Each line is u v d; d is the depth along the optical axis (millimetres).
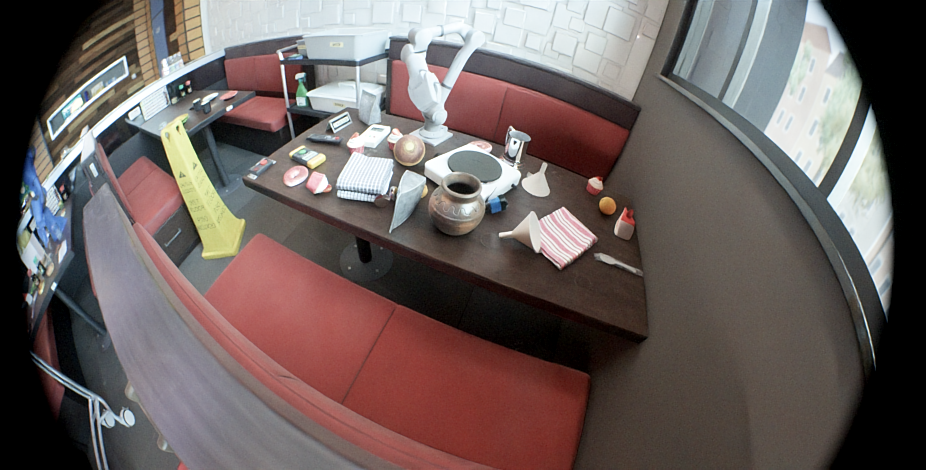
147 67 1719
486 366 807
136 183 1054
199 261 1299
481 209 689
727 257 401
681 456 289
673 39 750
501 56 1222
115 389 519
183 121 1072
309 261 968
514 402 736
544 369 819
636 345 666
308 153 896
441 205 668
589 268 754
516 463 607
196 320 298
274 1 1365
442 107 994
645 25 917
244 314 761
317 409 291
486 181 840
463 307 1445
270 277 877
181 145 847
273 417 157
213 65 1695
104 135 747
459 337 864
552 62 1340
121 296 159
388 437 298
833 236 116
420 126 1166
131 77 1484
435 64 1373
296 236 1577
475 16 1263
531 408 726
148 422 553
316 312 832
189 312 300
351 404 666
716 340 361
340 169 890
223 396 152
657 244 746
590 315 648
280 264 921
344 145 995
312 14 1460
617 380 678
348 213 759
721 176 465
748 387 224
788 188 217
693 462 251
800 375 119
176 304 240
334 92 1546
